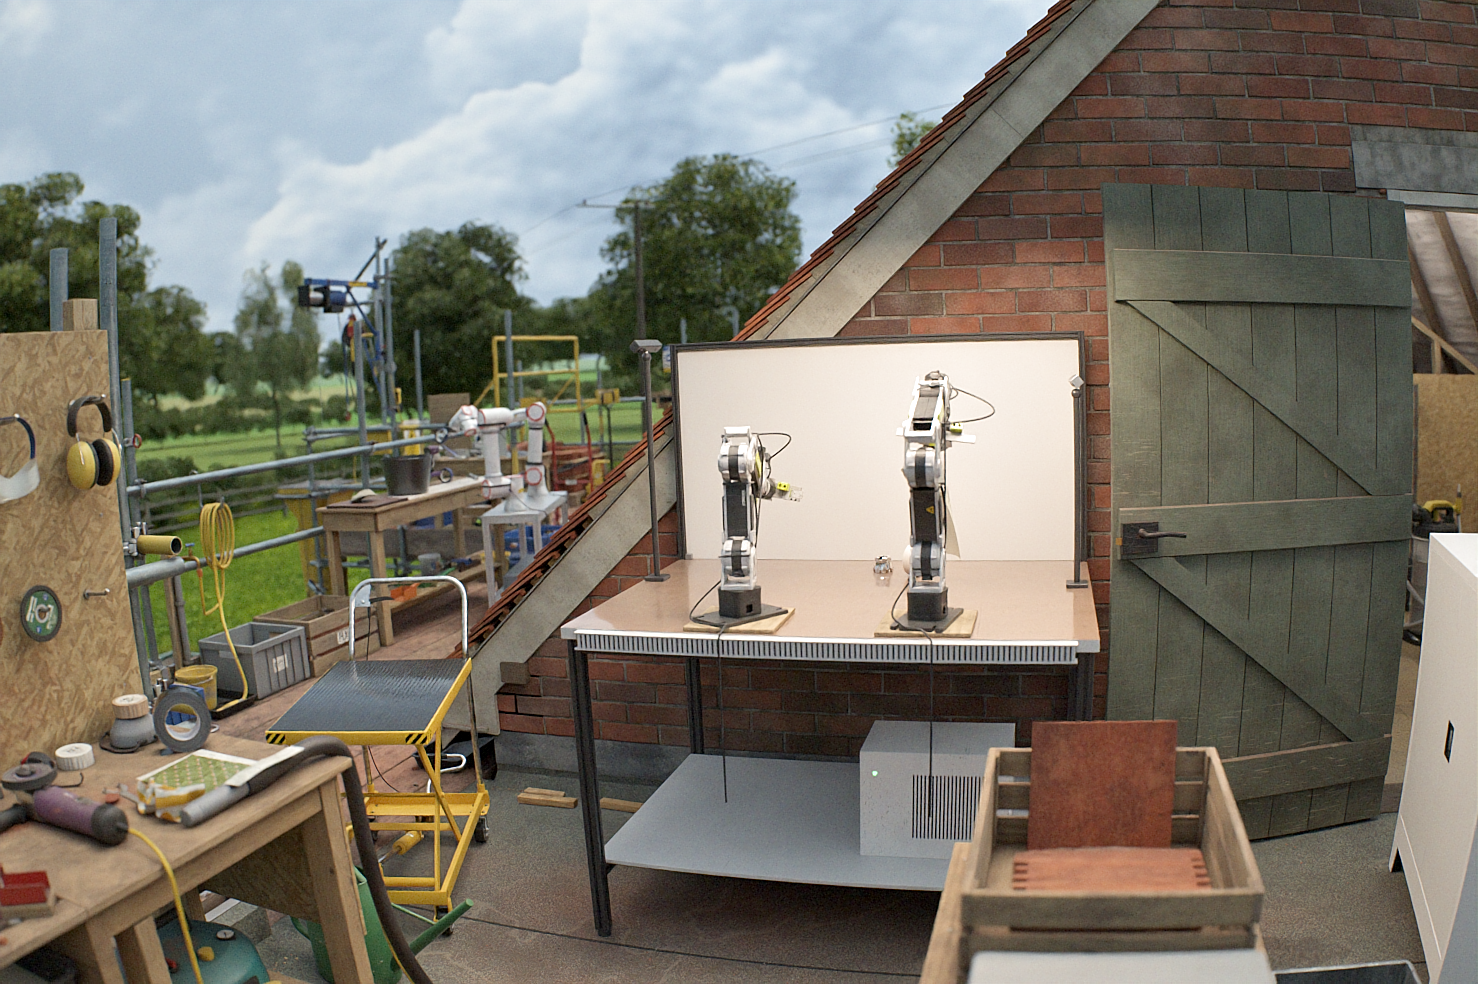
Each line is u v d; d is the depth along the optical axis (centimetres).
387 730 261.6
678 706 367.6
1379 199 272.8
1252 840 299.2
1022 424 317.1
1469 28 263.0
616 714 374.2
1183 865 138.4
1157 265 274.7
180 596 475.7
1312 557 285.9
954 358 320.3
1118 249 274.8
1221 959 117.6
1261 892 122.5
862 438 331.2
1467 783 189.4
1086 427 309.9
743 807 308.3
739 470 259.0
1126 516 282.9
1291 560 286.1
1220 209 274.8
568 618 375.1
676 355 343.6
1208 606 285.6
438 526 909.8
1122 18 296.0
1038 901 131.1
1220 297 275.3
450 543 889.8
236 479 3078.2
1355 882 259.6
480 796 339.9
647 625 263.9
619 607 284.6
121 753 191.1
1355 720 289.2
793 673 354.0
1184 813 295.6
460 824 351.2
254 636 534.8
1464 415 644.4
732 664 359.7
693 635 253.8
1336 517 281.8
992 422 319.5
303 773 186.7
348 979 196.4
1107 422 316.4
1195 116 296.1
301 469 3323.3
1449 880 190.9
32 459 182.8
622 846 283.4
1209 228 275.5
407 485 637.9
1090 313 314.2
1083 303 314.1
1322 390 280.1
